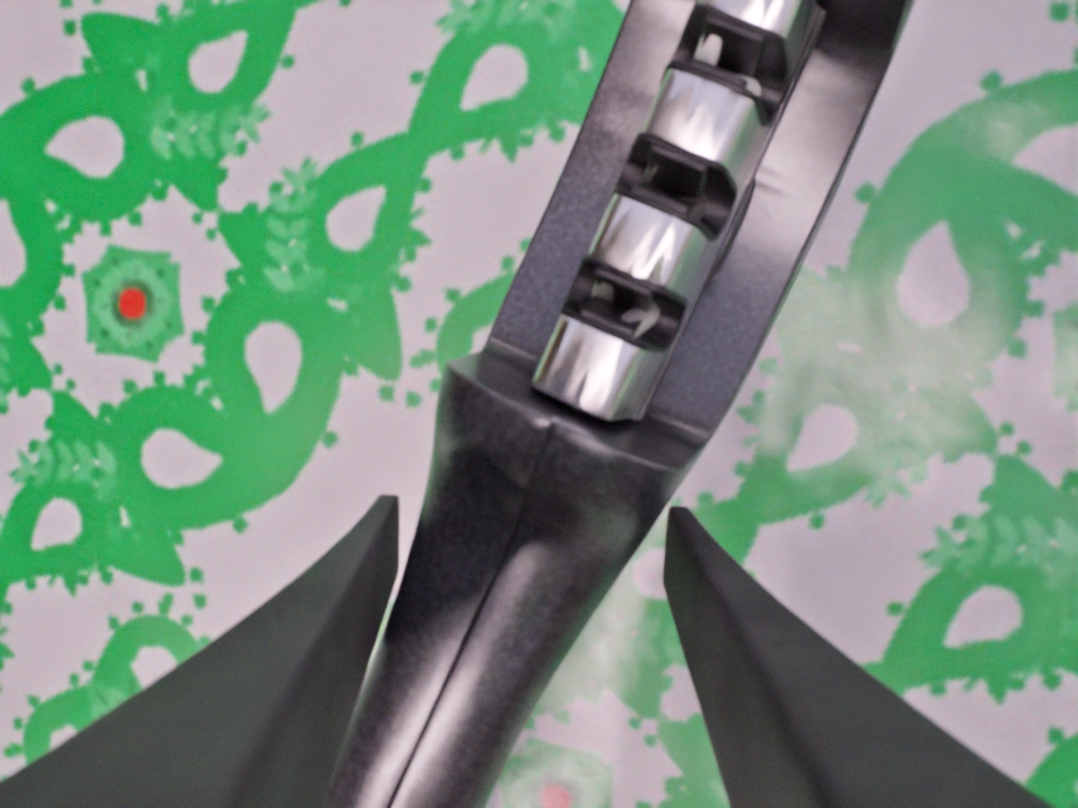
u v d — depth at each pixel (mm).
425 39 195
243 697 87
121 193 212
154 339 214
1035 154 174
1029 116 174
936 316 180
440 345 200
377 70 198
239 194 207
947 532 183
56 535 224
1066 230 174
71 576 224
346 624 114
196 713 83
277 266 206
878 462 185
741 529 191
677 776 198
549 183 193
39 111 215
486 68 193
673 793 199
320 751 101
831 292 184
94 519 221
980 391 180
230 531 214
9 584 228
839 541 188
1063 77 172
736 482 191
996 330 178
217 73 205
